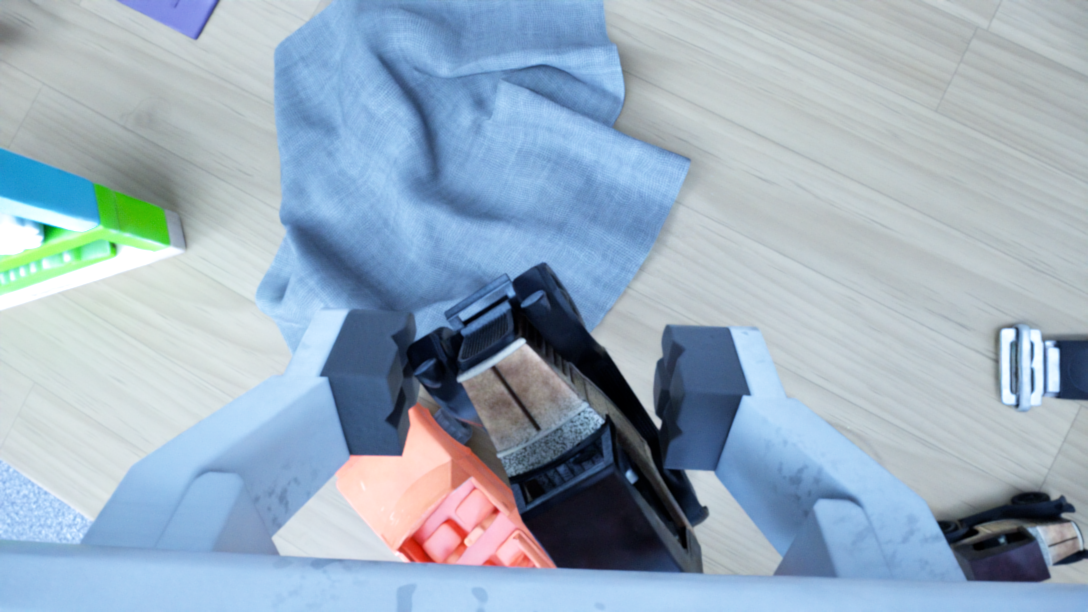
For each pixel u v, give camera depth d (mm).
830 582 52
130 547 53
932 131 259
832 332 256
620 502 78
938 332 252
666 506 91
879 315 255
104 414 283
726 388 82
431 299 265
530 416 84
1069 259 250
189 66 292
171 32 295
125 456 281
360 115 262
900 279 255
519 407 83
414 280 271
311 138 273
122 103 294
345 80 262
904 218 257
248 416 73
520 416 83
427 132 270
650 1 274
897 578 59
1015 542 216
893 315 255
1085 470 243
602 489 78
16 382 289
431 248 265
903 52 262
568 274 265
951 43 260
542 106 251
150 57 295
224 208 285
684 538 90
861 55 264
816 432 75
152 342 284
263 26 290
